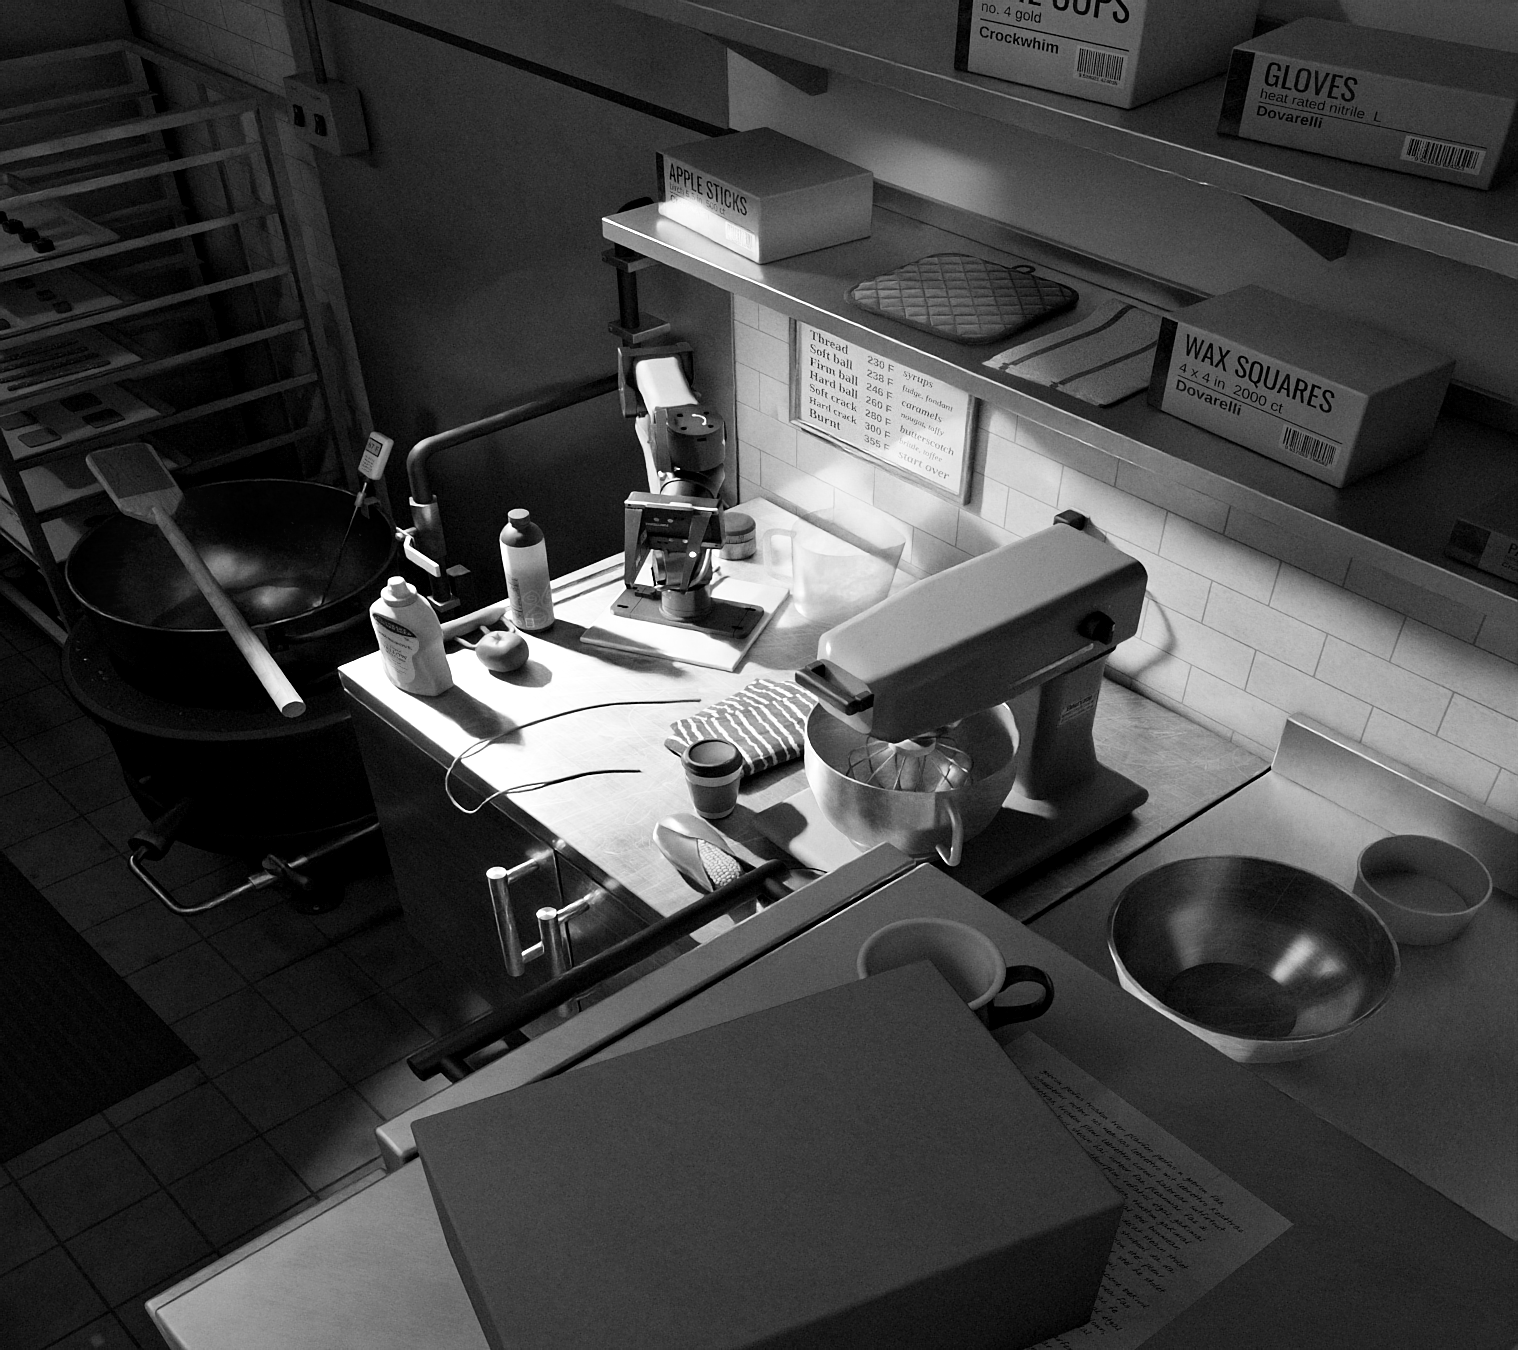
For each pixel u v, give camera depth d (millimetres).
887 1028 947
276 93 2995
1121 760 2032
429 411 3208
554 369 2786
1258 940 1754
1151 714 2104
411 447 3352
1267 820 1945
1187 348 1535
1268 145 1348
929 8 1663
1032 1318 915
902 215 1994
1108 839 1918
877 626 1653
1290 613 1894
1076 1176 867
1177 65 1433
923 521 2290
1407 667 1813
